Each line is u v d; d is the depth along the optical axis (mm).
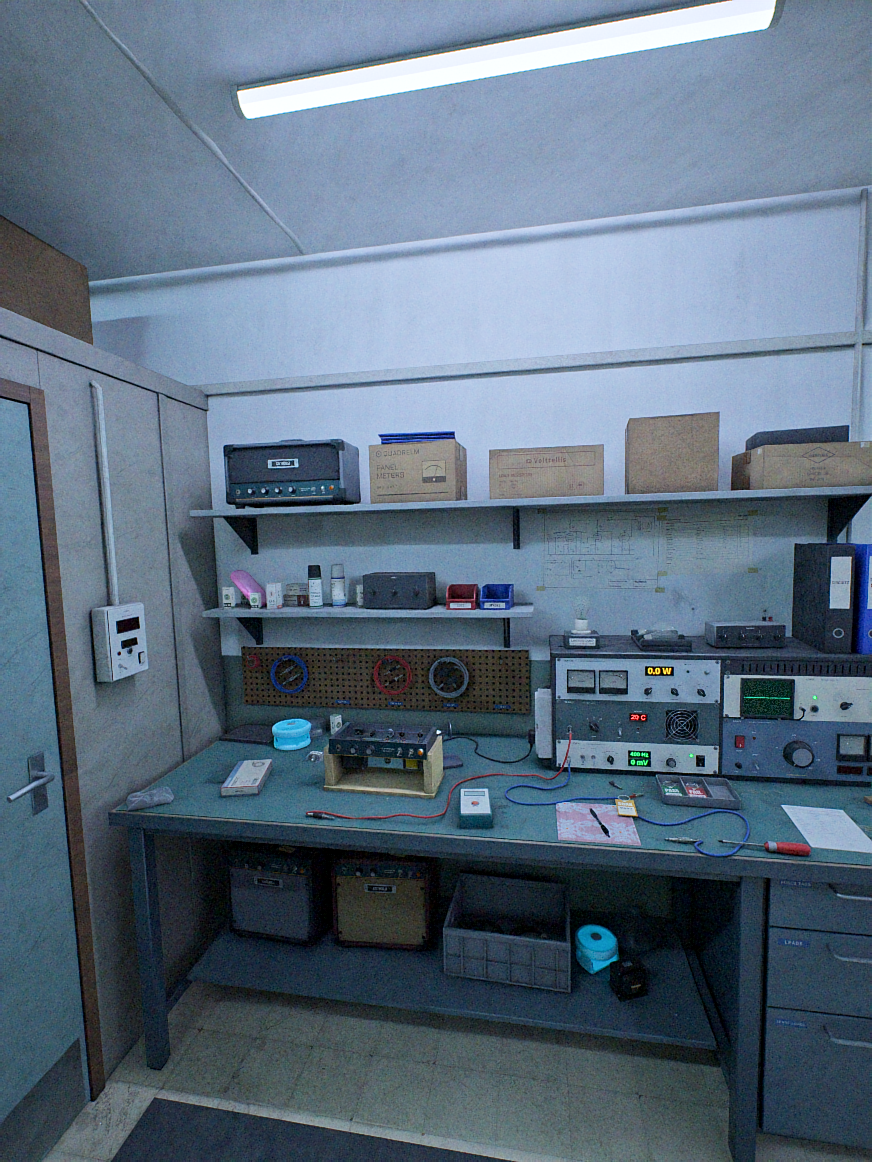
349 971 1833
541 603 2067
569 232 1928
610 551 2002
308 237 1978
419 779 1729
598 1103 1584
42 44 1187
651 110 1419
